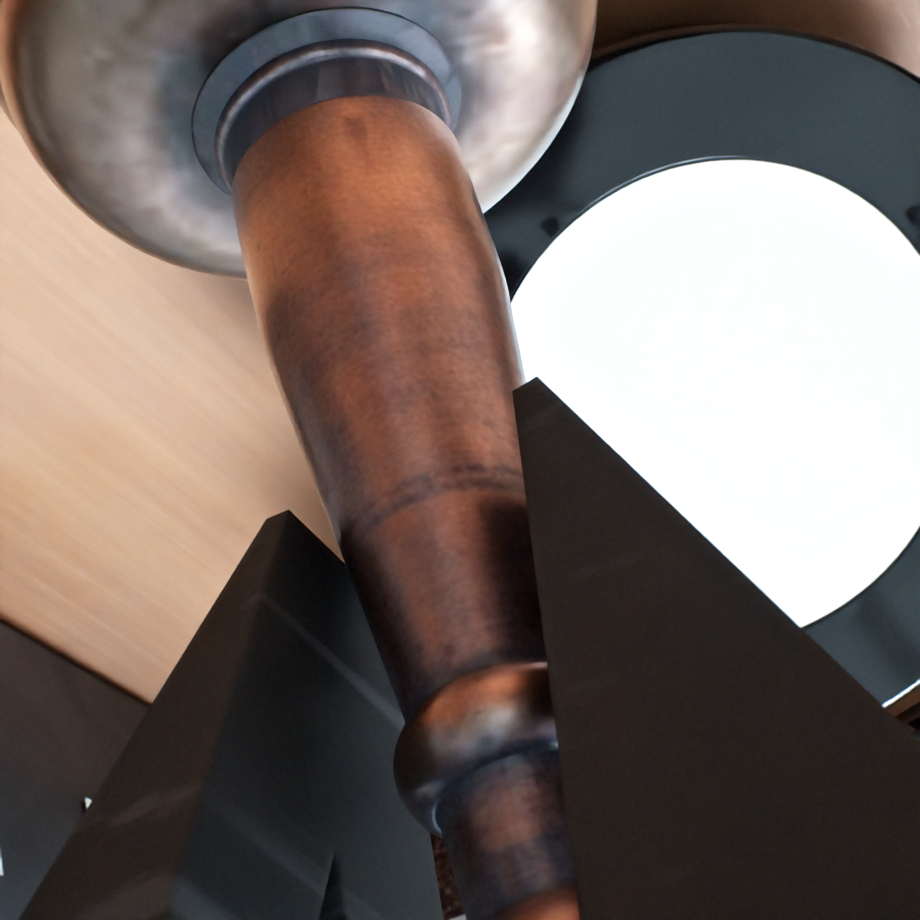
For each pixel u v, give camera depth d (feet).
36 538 0.816
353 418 0.378
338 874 0.350
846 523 0.703
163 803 0.329
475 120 0.458
